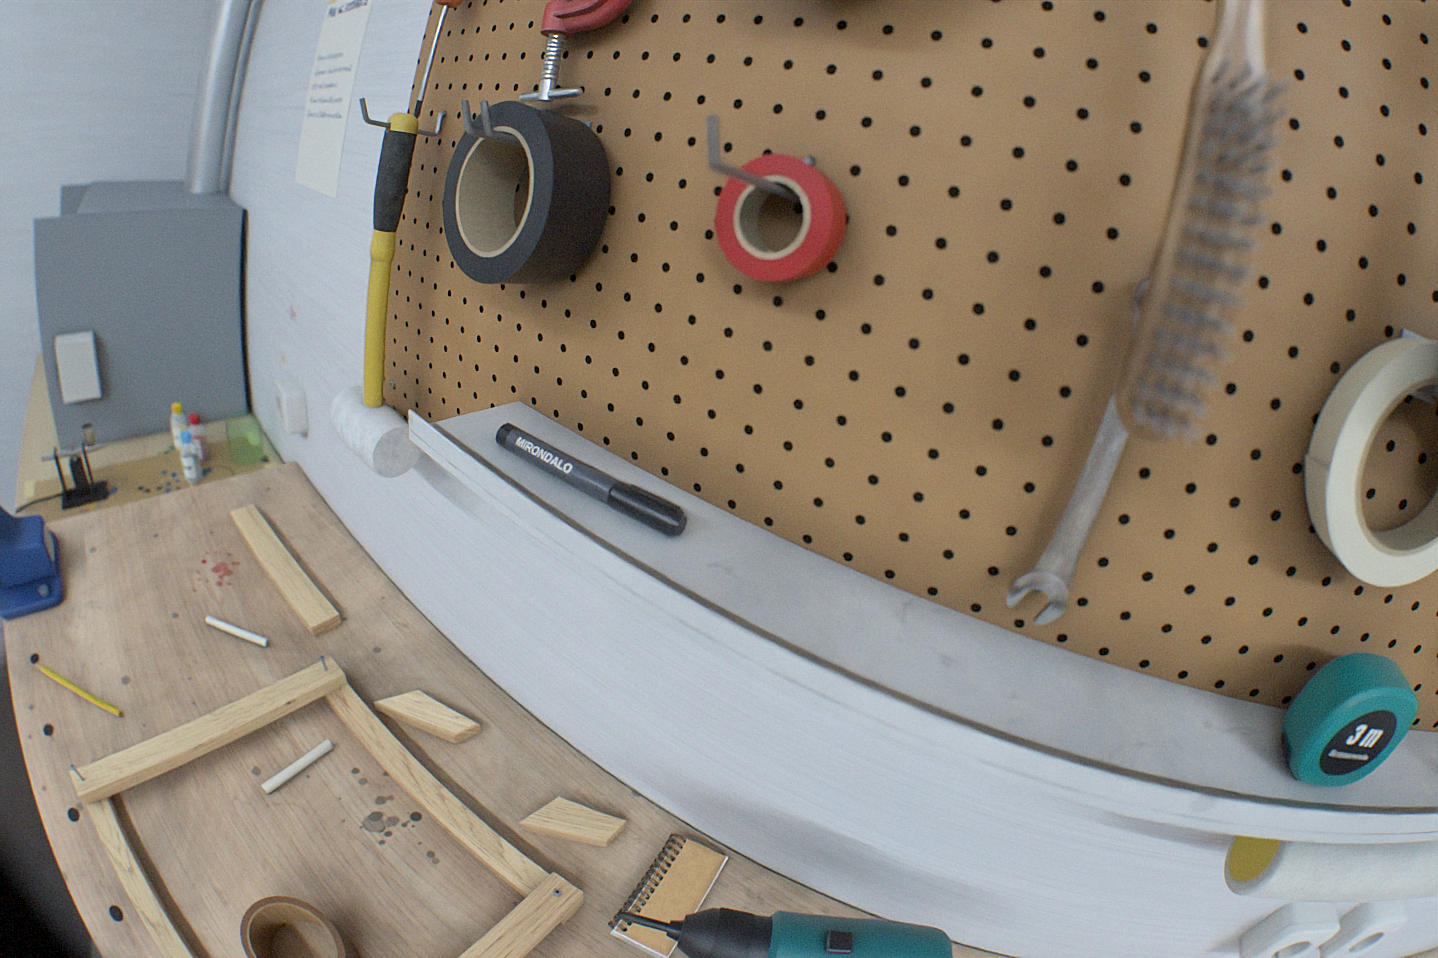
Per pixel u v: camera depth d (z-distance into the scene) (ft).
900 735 0.631
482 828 1.134
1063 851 0.903
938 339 0.886
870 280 0.924
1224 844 0.717
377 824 1.013
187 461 2.093
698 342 1.083
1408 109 0.492
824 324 0.968
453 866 0.997
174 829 0.528
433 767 1.314
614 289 1.163
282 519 2.103
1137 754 0.584
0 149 1.336
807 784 1.193
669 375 1.123
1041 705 0.692
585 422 1.245
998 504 0.867
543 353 1.284
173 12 2.601
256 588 1.643
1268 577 0.666
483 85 1.313
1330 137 0.573
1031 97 0.778
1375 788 0.383
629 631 1.381
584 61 1.147
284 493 2.281
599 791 1.460
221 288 2.645
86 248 1.656
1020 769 0.561
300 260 2.213
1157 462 0.749
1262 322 0.660
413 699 1.500
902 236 0.893
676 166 1.065
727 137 1.010
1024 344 0.827
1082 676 0.760
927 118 0.853
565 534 0.853
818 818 1.195
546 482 1.031
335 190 1.936
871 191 0.907
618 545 0.906
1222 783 0.501
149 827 0.458
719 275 1.047
